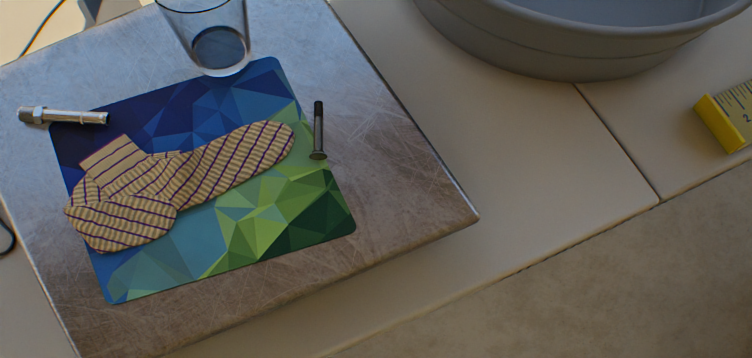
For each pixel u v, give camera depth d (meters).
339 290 0.924
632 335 1.637
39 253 0.849
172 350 0.822
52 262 0.846
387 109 0.907
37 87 0.917
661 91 1.011
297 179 0.876
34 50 1.029
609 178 0.971
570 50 0.895
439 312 1.655
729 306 1.656
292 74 0.922
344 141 0.894
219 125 0.897
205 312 0.830
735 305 1.656
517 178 0.970
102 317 0.827
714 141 0.988
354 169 0.883
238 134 0.889
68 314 0.827
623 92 1.010
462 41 0.999
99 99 0.911
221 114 0.902
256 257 0.847
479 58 1.019
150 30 0.942
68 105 0.909
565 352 1.626
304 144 0.890
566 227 0.950
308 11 0.950
